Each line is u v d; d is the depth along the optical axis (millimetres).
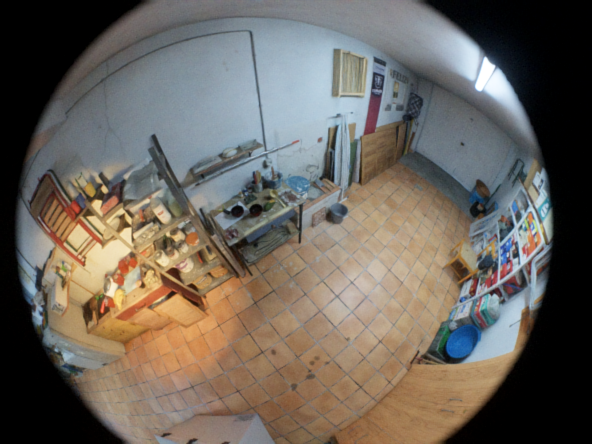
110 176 714
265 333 1551
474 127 1529
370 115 2042
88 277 845
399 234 2181
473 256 1307
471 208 2232
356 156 2315
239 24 487
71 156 347
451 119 2056
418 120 2839
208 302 1769
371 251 2059
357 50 1042
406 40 433
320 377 1210
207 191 1426
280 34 683
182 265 1364
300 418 898
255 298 1798
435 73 946
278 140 1515
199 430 484
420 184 2912
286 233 1956
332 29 730
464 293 1259
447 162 2883
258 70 896
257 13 412
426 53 474
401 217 2374
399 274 1812
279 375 1255
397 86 1845
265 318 1654
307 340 1482
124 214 940
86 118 308
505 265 575
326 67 1127
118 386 685
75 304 703
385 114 2270
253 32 593
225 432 524
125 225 951
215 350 1416
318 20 550
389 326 1444
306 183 1855
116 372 856
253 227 1403
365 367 1205
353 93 1445
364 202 2608
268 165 1617
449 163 2837
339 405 959
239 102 1035
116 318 855
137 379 937
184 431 398
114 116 489
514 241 502
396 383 979
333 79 1269
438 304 1444
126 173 739
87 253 776
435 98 2072
